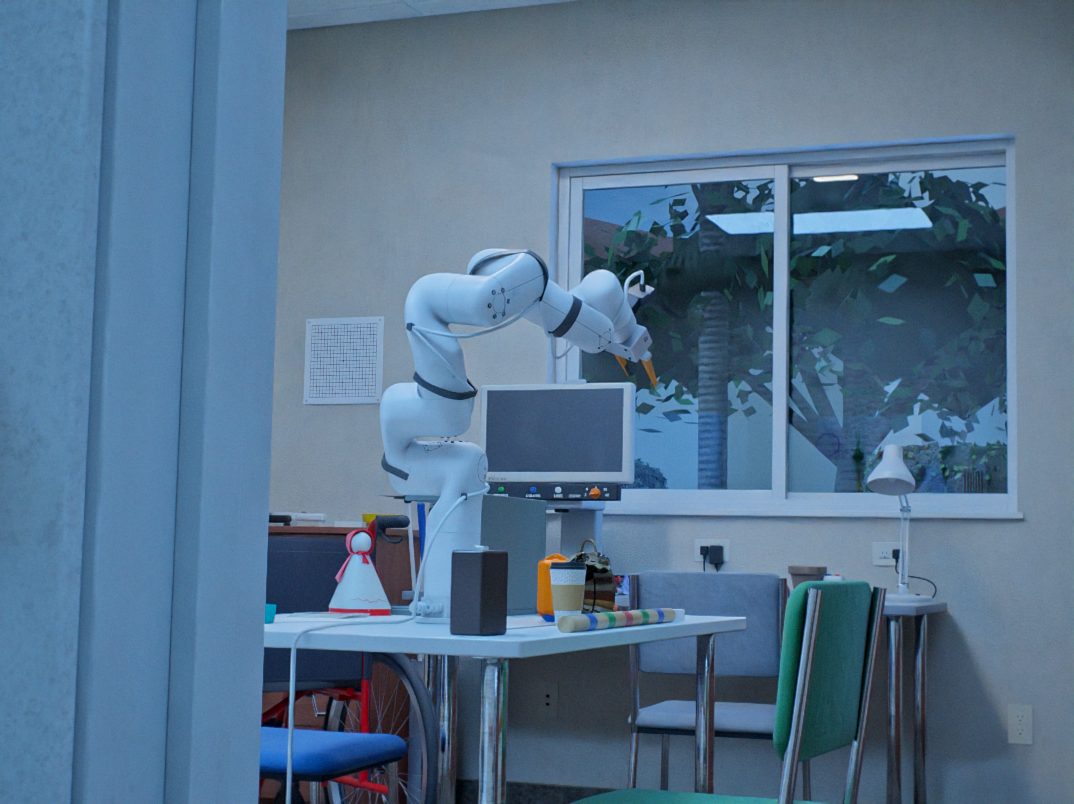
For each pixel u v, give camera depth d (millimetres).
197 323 651
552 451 5122
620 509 5464
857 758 2710
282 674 4237
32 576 594
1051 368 5057
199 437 646
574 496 5070
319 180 5993
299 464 5911
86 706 596
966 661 5061
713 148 5494
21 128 614
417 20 5918
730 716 4256
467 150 5802
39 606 591
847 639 2616
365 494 5811
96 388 607
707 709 3513
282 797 4686
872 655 2716
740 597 4238
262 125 713
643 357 3299
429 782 4161
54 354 600
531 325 5656
